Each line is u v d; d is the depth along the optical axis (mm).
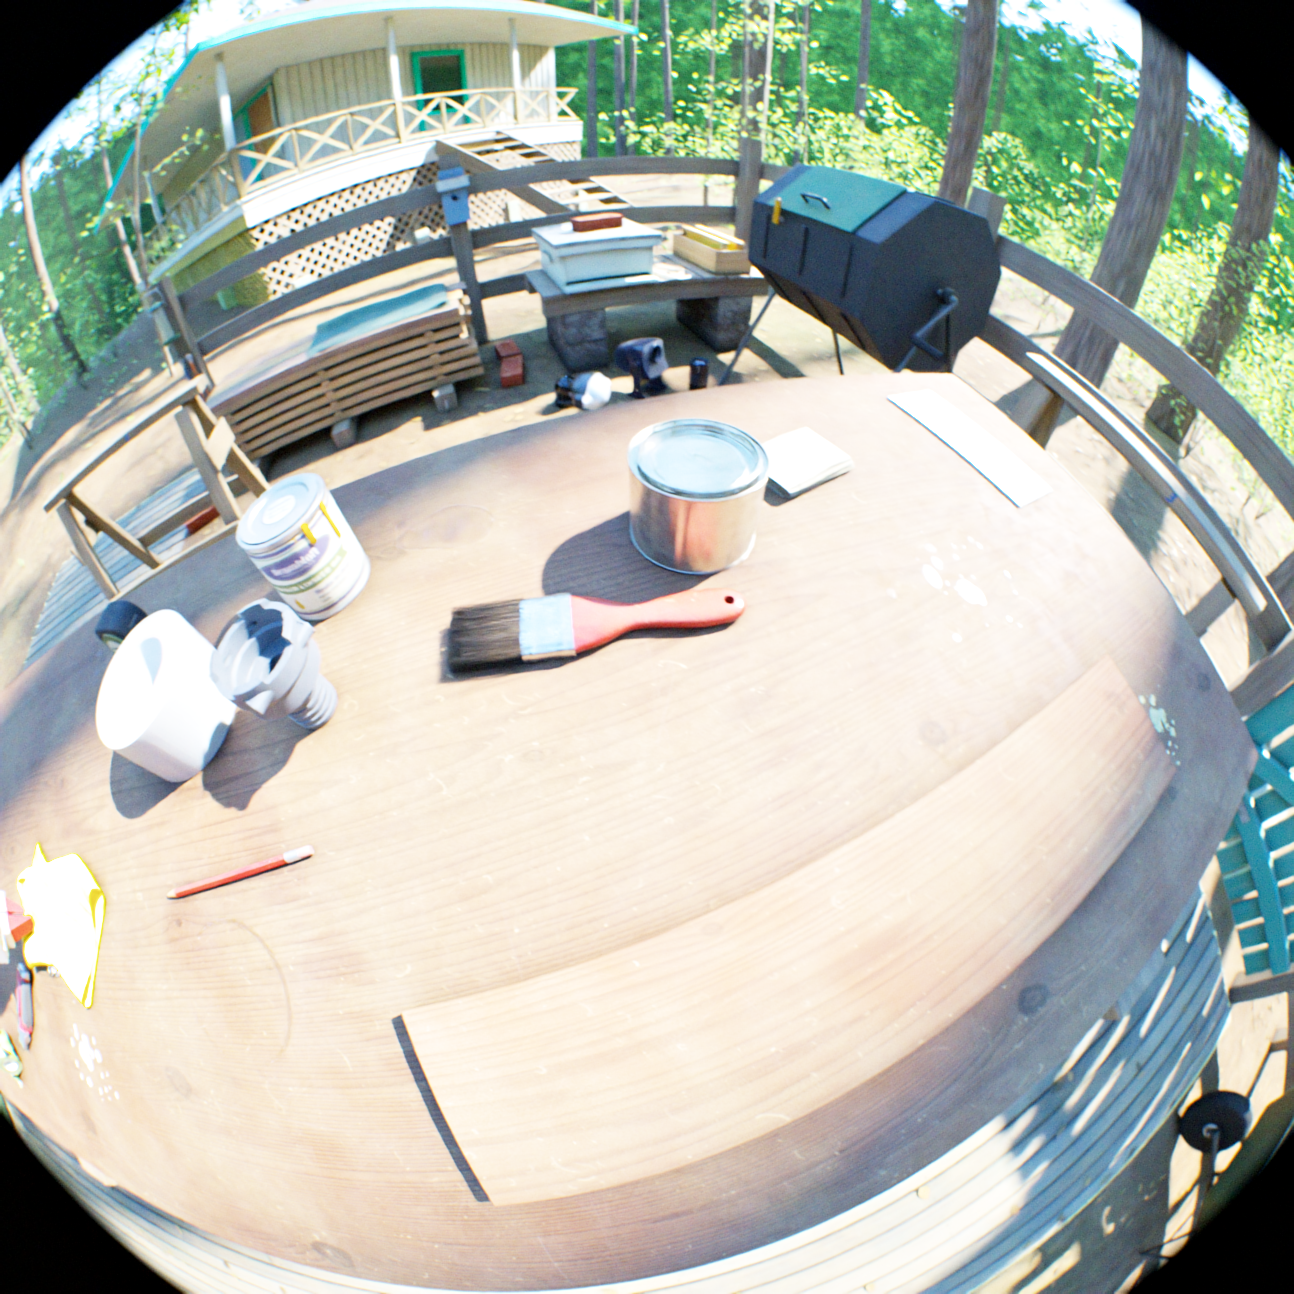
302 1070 182
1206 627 595
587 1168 160
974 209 949
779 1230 139
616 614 355
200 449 1008
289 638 252
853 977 221
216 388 1509
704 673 346
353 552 369
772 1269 415
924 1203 475
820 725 325
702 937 238
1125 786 267
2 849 178
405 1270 94
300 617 369
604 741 319
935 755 311
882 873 253
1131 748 283
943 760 308
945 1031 209
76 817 241
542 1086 189
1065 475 514
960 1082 186
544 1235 137
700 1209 153
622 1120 179
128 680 264
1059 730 297
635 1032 209
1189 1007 565
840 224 875
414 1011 206
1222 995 527
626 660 352
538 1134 171
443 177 1429
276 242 1347
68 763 270
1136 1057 547
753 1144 180
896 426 531
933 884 247
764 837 285
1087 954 218
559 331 1975
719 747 317
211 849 258
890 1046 196
